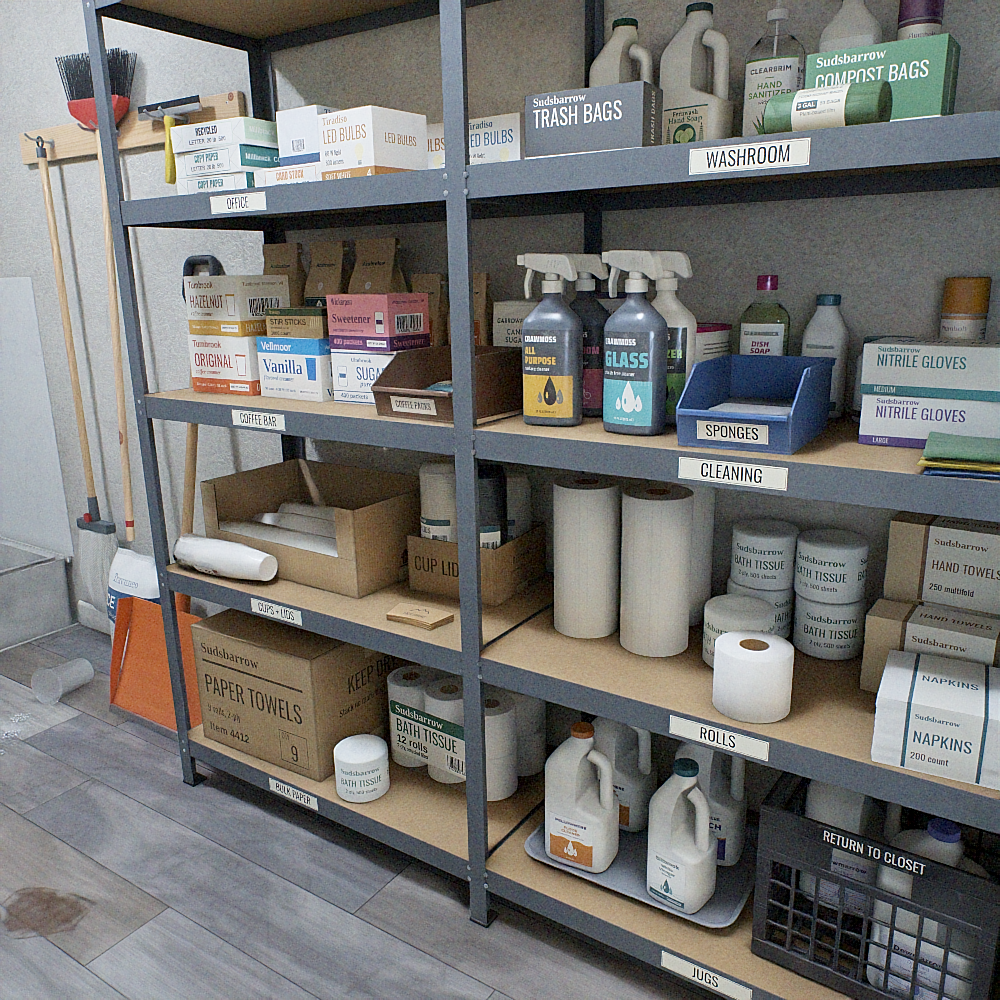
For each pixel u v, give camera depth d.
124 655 2.654
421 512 1.786
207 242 2.304
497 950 1.585
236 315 1.807
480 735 1.535
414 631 1.610
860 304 1.442
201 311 1.879
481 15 1.708
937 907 1.195
